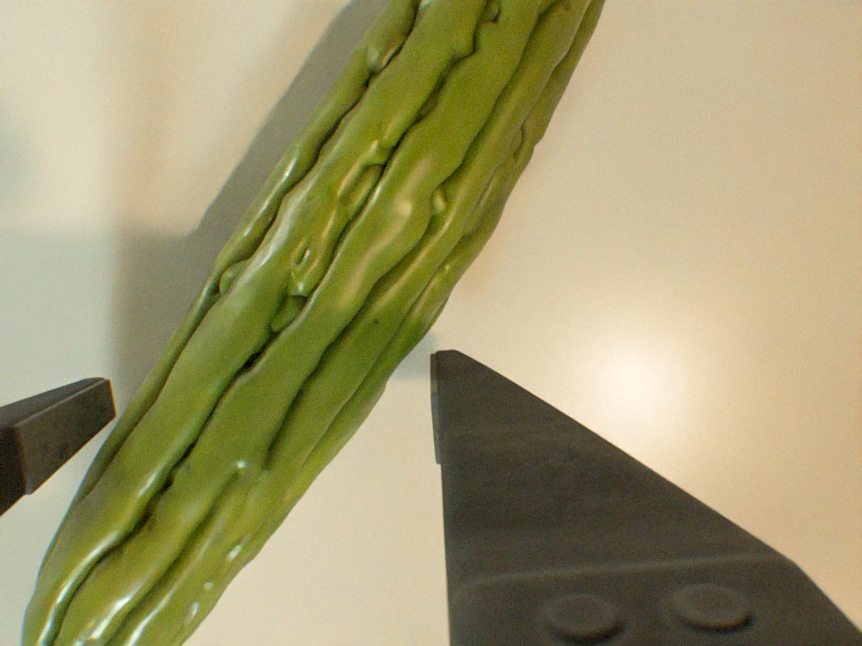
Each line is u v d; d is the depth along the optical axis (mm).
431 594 157
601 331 154
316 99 147
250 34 145
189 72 145
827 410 158
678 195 152
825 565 161
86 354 149
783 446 158
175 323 149
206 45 145
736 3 150
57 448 121
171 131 146
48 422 119
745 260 154
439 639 158
